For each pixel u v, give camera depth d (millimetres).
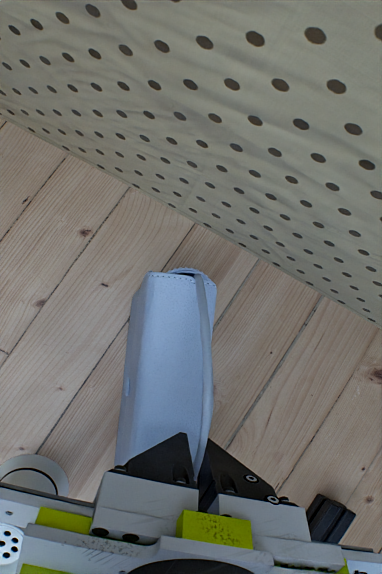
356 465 426
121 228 407
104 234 404
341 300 419
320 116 188
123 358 399
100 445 389
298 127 203
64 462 383
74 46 225
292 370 423
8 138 397
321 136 201
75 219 401
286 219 310
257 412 414
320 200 260
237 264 422
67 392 388
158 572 160
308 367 425
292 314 427
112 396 394
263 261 426
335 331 433
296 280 430
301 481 416
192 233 417
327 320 432
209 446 257
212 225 402
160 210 414
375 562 201
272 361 420
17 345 384
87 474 385
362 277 339
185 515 176
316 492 417
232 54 176
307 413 422
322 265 359
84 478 384
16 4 209
